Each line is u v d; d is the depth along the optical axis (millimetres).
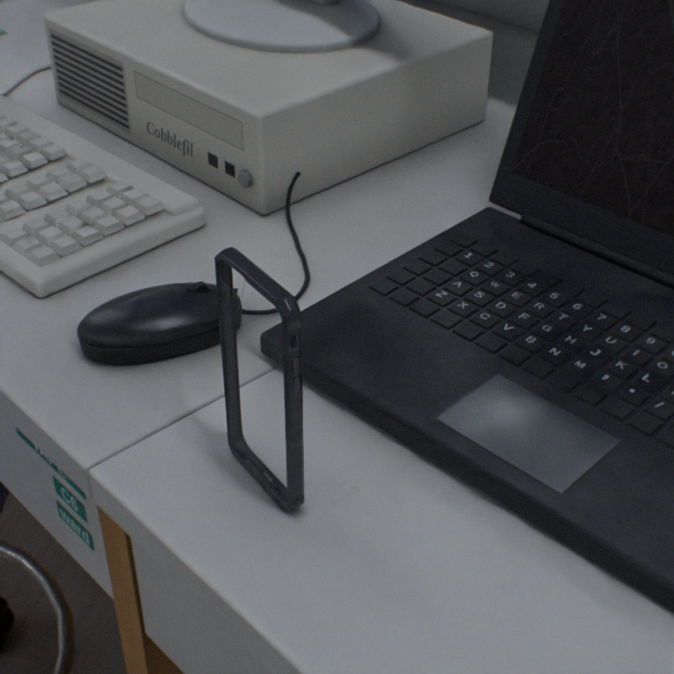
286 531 570
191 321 692
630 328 696
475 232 801
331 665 499
